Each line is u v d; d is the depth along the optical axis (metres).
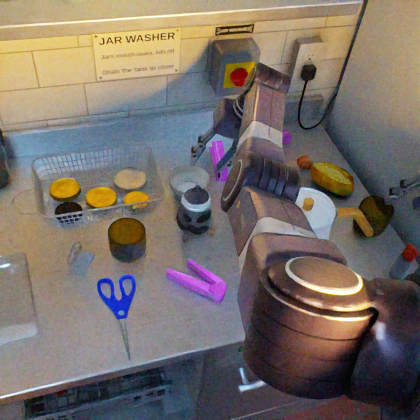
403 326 0.382
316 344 0.385
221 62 1.208
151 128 1.361
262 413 1.640
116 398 1.410
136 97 1.292
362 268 1.162
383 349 0.380
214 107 1.389
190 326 1.028
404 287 0.410
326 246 0.494
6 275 1.072
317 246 0.490
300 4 0.940
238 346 1.035
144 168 1.320
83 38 1.127
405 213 1.240
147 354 0.981
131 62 1.206
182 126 1.387
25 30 0.823
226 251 1.162
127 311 1.031
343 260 0.472
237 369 1.257
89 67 1.187
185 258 1.140
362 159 1.377
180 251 1.152
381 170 1.303
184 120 1.372
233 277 1.116
